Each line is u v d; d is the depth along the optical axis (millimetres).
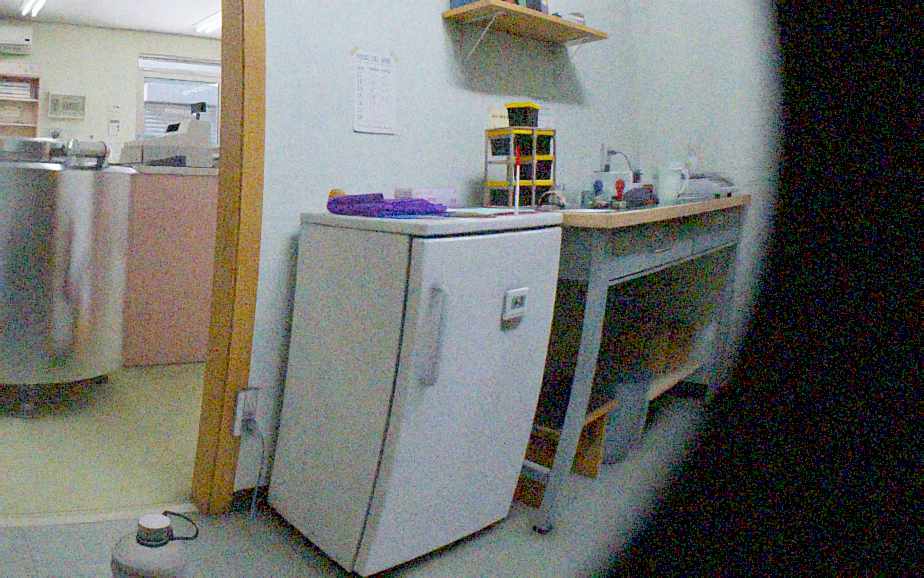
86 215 2155
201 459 1447
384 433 1013
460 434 993
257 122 1467
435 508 973
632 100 1849
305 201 1487
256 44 1484
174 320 2842
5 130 6877
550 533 922
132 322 2805
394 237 1090
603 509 922
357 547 986
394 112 1559
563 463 956
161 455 1775
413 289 1014
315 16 1537
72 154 2154
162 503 1451
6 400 2258
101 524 1341
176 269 2864
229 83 1530
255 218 1446
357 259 1198
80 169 2135
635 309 1696
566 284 1683
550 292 1067
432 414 981
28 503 1445
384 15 1583
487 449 1008
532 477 1038
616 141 1800
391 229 1100
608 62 1821
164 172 2881
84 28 7155
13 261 2070
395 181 1547
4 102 6901
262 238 1457
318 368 1273
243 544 1207
